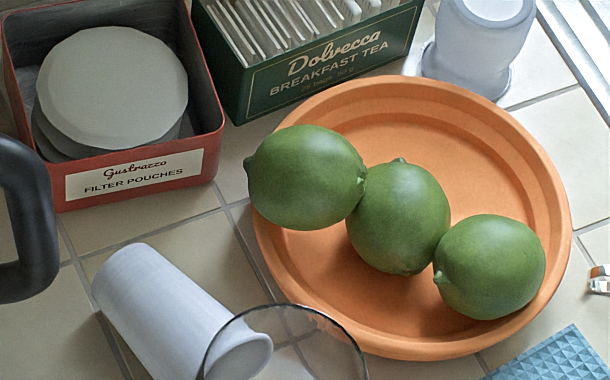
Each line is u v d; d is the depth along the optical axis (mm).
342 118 1006
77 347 927
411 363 947
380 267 937
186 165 962
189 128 1013
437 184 941
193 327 875
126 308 895
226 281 961
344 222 978
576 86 1072
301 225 917
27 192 771
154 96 970
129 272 902
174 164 957
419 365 947
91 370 920
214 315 883
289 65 989
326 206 907
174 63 990
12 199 779
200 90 995
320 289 951
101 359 924
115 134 955
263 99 1007
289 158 904
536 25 1095
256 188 916
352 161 912
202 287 957
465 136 1017
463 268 903
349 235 943
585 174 1034
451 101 1012
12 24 980
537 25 1095
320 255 964
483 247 904
